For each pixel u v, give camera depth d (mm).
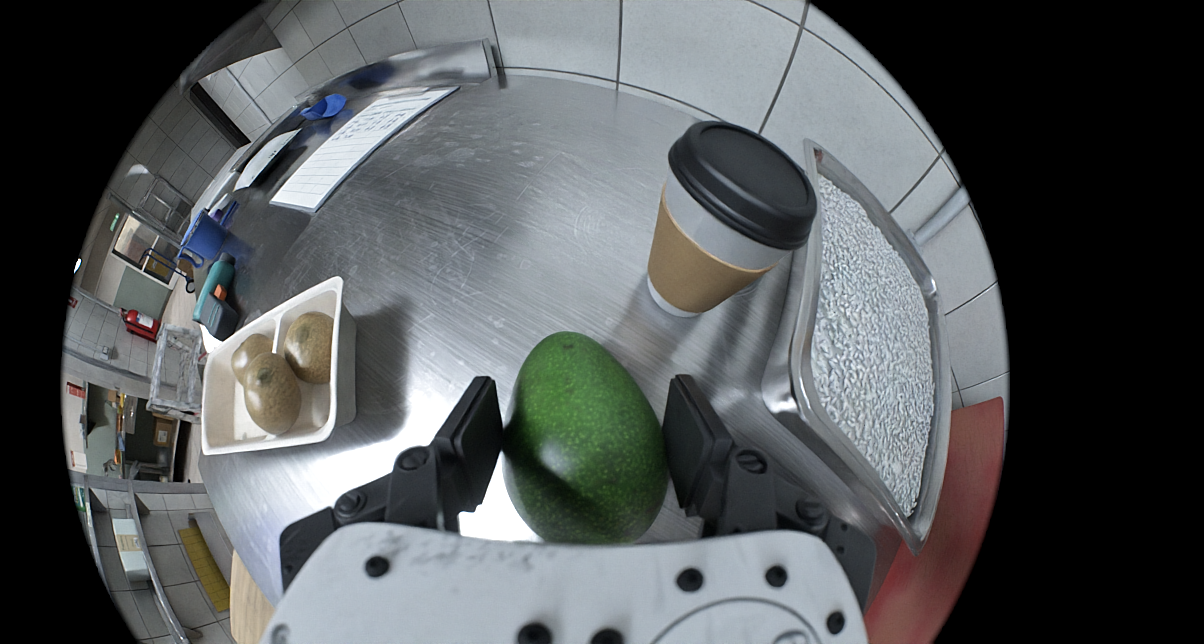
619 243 177
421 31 196
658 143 197
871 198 103
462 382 169
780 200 60
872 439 98
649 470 90
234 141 981
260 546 162
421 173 215
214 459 187
